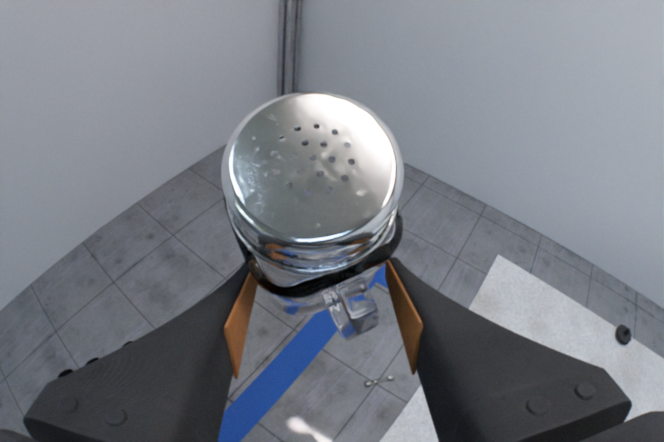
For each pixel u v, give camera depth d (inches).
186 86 20.11
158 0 15.27
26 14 9.58
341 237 3.49
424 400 13.99
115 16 13.72
